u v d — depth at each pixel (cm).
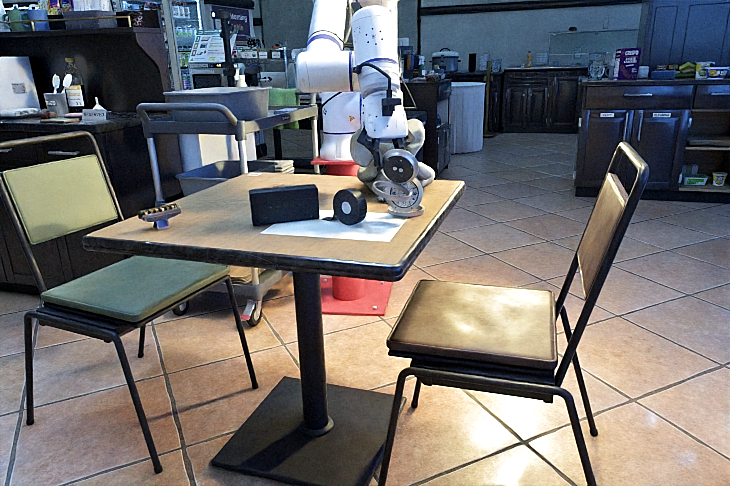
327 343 221.7
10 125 236.1
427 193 154.0
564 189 454.1
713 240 326.3
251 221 132.3
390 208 137.2
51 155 237.4
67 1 518.5
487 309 140.8
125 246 120.6
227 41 405.4
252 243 116.6
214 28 539.8
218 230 126.0
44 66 279.4
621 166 408.4
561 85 729.9
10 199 158.1
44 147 237.2
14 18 261.5
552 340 126.2
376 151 125.1
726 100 375.3
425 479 150.1
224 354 215.8
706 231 342.2
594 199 421.5
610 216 115.0
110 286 162.1
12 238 261.0
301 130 862.5
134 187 244.4
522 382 117.9
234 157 300.8
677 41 416.1
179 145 274.9
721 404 178.3
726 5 400.3
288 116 243.2
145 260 181.2
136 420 178.0
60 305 158.7
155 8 485.2
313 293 151.1
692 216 372.7
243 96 224.3
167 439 168.7
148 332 235.1
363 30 127.0
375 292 264.8
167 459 160.3
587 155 413.8
